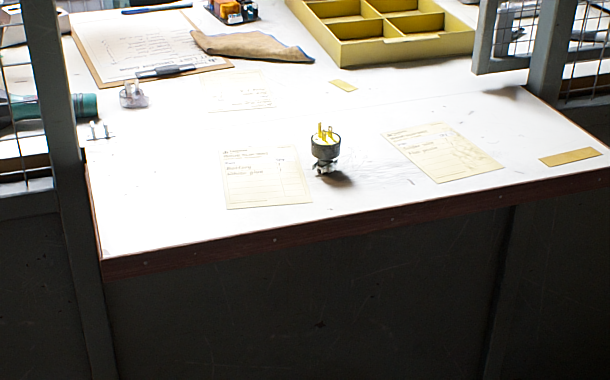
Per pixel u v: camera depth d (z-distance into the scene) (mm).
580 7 1533
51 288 1084
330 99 1149
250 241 852
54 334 1127
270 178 947
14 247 1031
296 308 1257
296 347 1305
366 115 1103
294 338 1292
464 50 1302
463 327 1420
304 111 1113
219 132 1055
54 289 1086
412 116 1101
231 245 846
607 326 1565
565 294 1466
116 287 1119
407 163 982
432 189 927
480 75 1166
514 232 1304
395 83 1202
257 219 869
